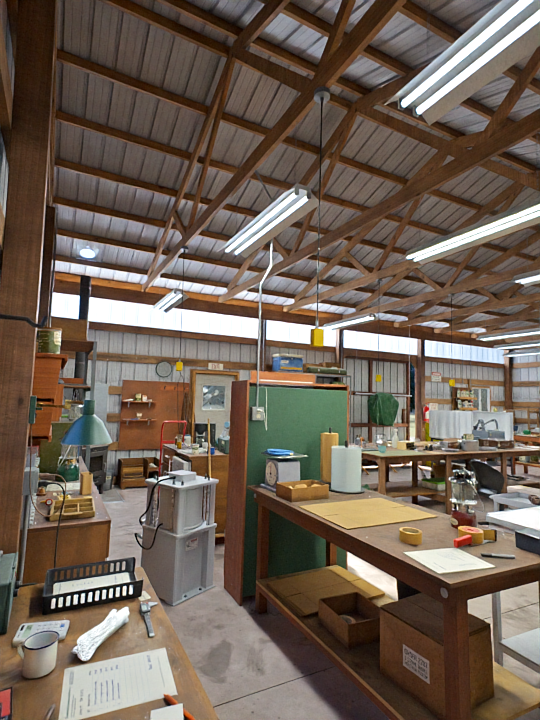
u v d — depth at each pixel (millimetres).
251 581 3165
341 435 3639
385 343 10310
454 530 2188
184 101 4494
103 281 7309
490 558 1810
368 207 6440
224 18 3793
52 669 1204
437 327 11108
